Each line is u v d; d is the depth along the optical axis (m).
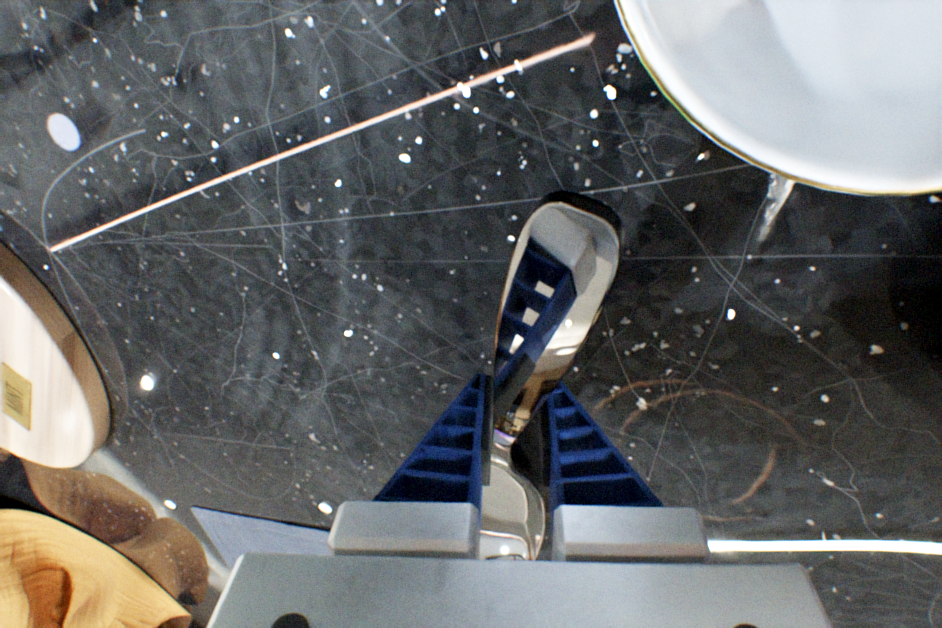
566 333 0.125
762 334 0.171
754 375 0.179
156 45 0.190
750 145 0.096
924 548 0.191
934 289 0.148
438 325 0.212
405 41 0.162
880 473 0.182
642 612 0.095
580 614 0.095
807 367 0.172
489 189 0.177
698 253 0.165
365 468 0.273
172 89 0.197
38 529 0.464
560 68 0.152
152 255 0.245
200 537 0.374
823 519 0.199
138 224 0.238
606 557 0.112
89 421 0.314
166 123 0.205
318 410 0.262
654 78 0.096
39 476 0.421
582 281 0.111
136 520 0.397
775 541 0.211
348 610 0.098
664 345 0.184
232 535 0.354
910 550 0.193
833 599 0.217
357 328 0.227
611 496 0.136
